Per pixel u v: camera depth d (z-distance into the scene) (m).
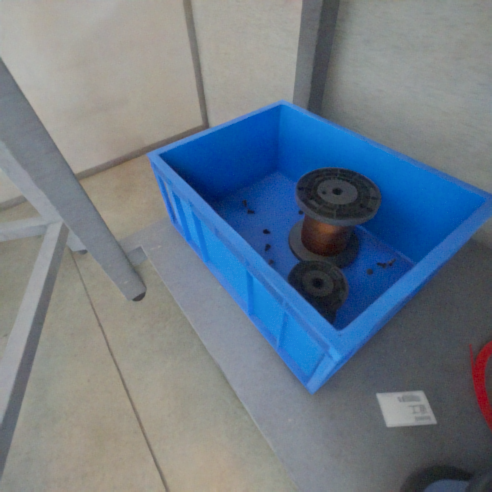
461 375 0.356
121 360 0.577
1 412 0.404
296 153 0.567
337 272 0.369
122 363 0.573
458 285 0.441
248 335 0.407
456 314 0.410
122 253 0.535
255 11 0.690
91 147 0.970
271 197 0.589
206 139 0.475
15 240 0.827
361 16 0.500
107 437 0.490
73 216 0.428
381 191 0.444
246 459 0.459
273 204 0.575
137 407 0.519
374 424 0.328
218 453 0.467
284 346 0.374
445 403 0.337
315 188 0.412
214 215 0.336
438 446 0.311
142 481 0.448
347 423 0.330
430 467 0.290
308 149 0.533
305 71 0.560
